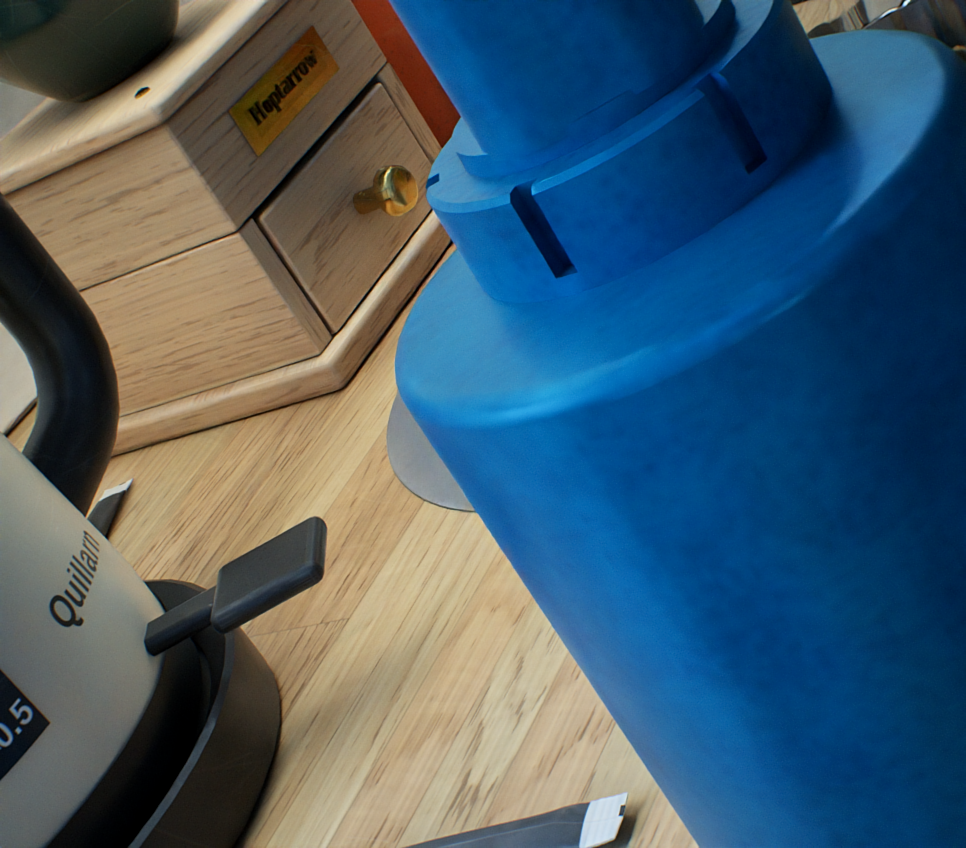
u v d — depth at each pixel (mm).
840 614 205
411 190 635
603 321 205
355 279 636
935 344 197
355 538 518
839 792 218
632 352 194
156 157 591
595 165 206
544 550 216
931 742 213
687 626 210
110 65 623
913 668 208
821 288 190
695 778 230
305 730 446
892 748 213
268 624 504
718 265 200
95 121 600
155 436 669
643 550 206
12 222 503
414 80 726
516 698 407
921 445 199
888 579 203
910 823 219
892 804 218
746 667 211
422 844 371
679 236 209
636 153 205
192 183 592
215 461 627
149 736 421
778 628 207
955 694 210
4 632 399
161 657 439
